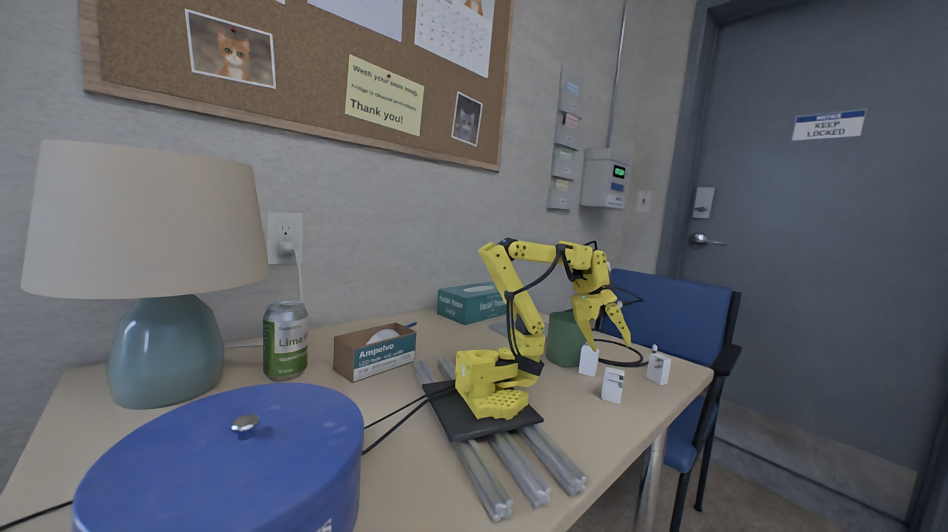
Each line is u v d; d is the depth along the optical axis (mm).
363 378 588
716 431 1703
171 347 467
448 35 929
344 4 743
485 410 459
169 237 404
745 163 1587
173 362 467
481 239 1154
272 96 681
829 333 1404
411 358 662
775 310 1525
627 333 549
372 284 909
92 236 373
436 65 918
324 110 749
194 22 589
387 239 918
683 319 1257
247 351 657
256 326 739
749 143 1574
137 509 228
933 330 1214
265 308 746
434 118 939
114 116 556
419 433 460
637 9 1613
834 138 1376
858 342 1346
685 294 1259
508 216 1227
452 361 685
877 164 1296
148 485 246
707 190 1680
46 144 379
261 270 516
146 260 392
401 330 692
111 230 378
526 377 517
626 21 1564
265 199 715
